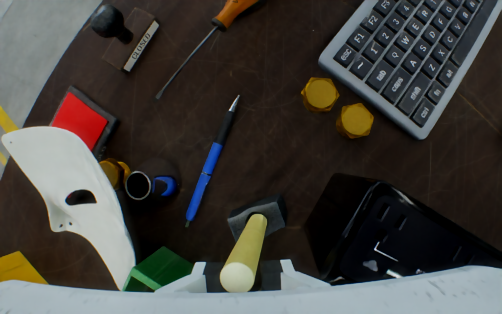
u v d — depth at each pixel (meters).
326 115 0.294
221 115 0.285
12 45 1.036
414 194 0.305
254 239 0.150
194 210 0.278
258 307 0.082
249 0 0.256
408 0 0.274
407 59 0.275
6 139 0.185
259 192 0.292
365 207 0.164
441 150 0.305
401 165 0.302
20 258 0.261
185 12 0.276
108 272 0.282
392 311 0.079
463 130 0.307
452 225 0.169
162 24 0.275
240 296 0.088
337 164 0.297
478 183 0.311
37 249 0.272
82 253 0.278
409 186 0.304
